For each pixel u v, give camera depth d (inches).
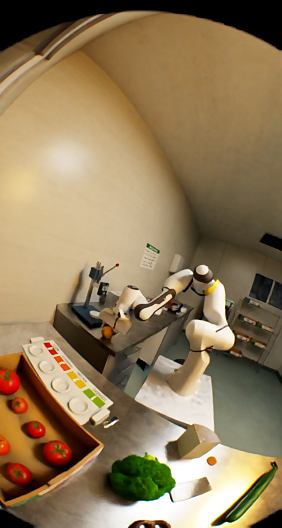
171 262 110.67
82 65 12.34
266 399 66.98
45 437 9.14
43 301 38.07
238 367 110.44
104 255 52.84
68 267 41.97
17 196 23.23
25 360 15.42
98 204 42.37
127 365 44.64
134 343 37.98
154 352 76.59
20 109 12.51
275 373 107.66
